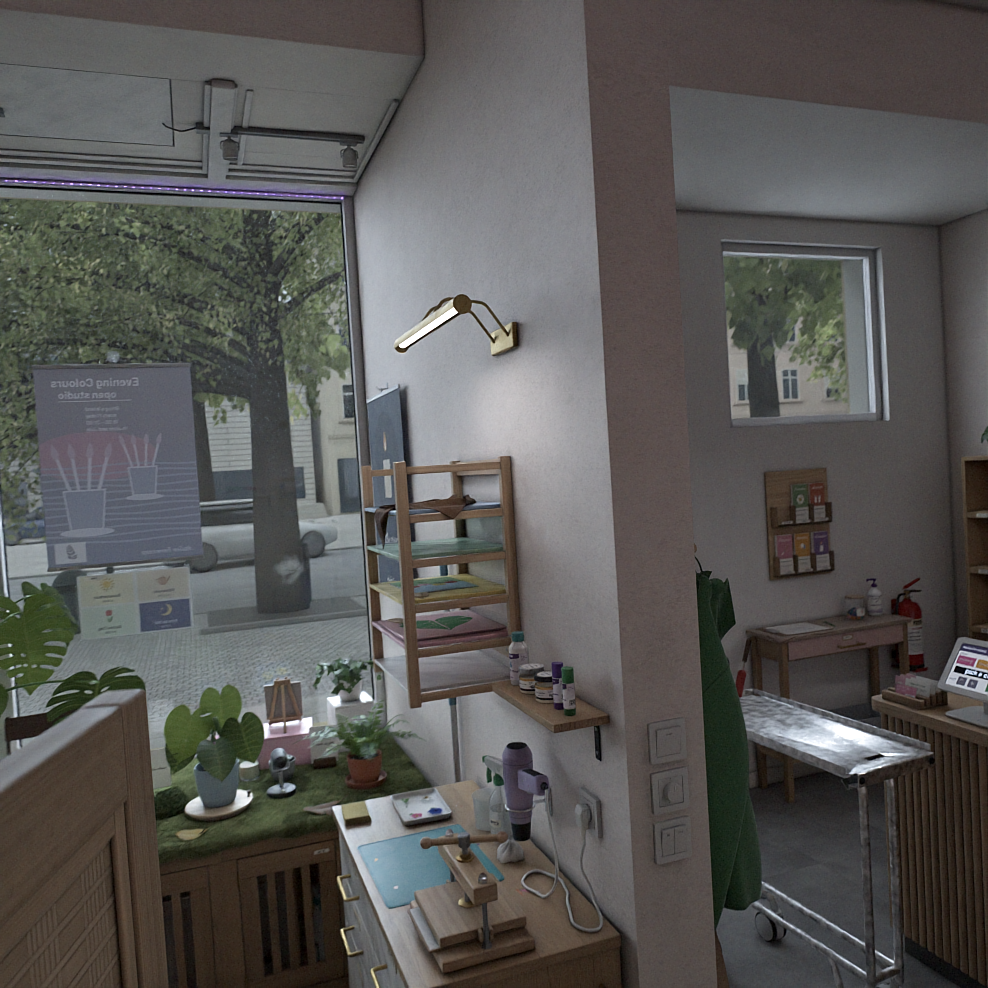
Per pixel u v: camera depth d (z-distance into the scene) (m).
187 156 3.194
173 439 3.468
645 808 1.627
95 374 3.366
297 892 3.215
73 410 3.338
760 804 4.246
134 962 0.428
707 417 4.356
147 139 3.018
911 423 4.839
